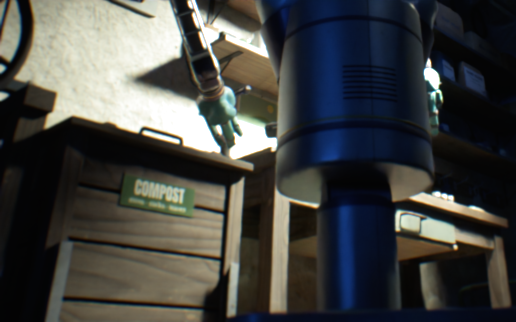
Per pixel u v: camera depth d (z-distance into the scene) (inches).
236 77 101.39
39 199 54.73
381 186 54.13
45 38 80.01
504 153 150.41
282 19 59.68
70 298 51.68
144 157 60.44
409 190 56.92
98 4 87.77
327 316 37.80
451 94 143.36
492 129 164.12
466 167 148.47
